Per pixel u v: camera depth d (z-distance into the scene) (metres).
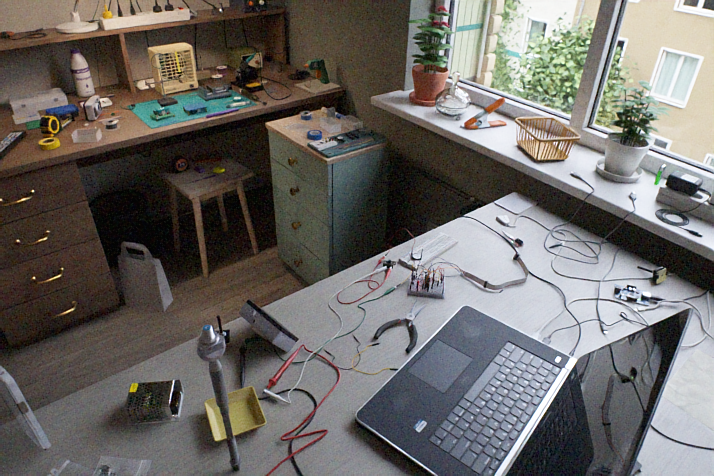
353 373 0.923
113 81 2.260
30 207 1.660
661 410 0.867
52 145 1.655
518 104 1.750
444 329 0.999
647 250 1.410
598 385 0.767
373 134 1.916
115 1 2.112
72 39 1.885
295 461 0.771
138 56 2.277
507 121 1.748
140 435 0.802
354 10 2.050
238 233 2.625
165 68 2.120
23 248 1.706
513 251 1.256
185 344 0.970
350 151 1.784
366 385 0.901
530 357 0.942
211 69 2.447
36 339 1.946
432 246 1.249
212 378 0.632
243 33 2.541
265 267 2.394
